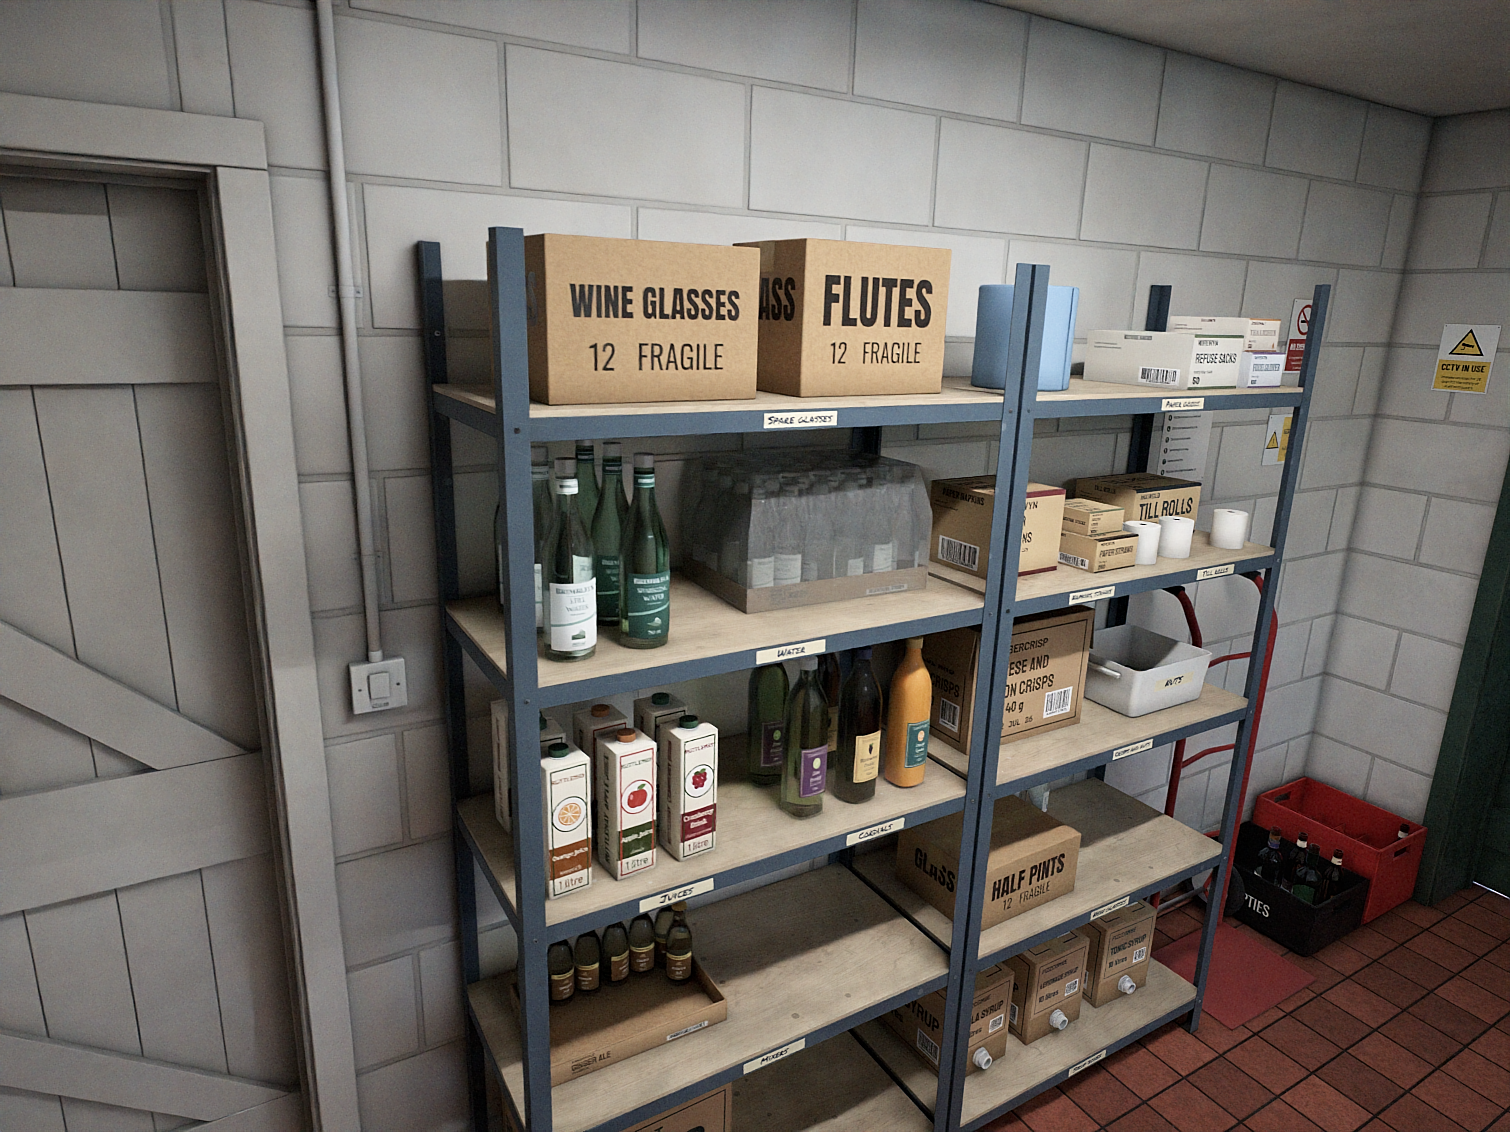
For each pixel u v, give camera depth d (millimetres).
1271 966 2781
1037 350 1632
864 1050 2268
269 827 1731
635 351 1315
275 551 1465
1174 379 1927
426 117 1445
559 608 1345
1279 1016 2592
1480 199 2775
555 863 1431
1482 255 2789
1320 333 2060
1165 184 2318
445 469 1578
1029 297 1605
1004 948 1999
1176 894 3127
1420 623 3036
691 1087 1625
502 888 1475
